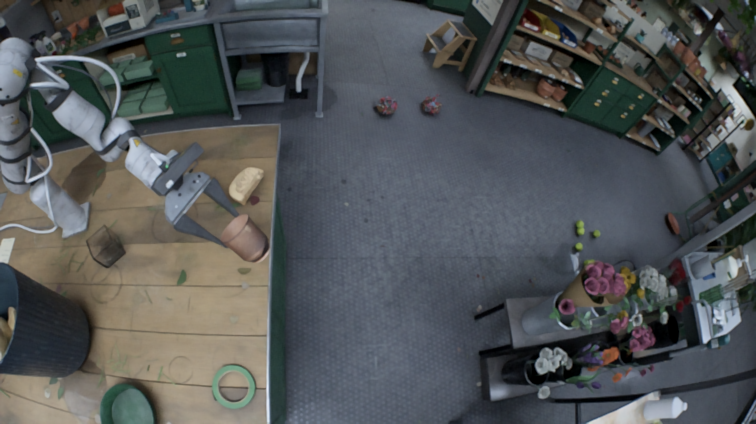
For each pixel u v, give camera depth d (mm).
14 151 384
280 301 1447
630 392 1527
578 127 2592
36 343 442
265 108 2231
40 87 300
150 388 649
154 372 665
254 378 684
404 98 2387
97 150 509
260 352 709
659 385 1538
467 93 2520
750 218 1235
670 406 629
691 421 1365
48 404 583
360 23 2927
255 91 2081
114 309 713
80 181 863
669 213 2243
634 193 2323
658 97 1873
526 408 1502
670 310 1589
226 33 1508
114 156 549
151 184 535
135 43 1639
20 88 266
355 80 2438
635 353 1508
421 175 2064
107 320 700
